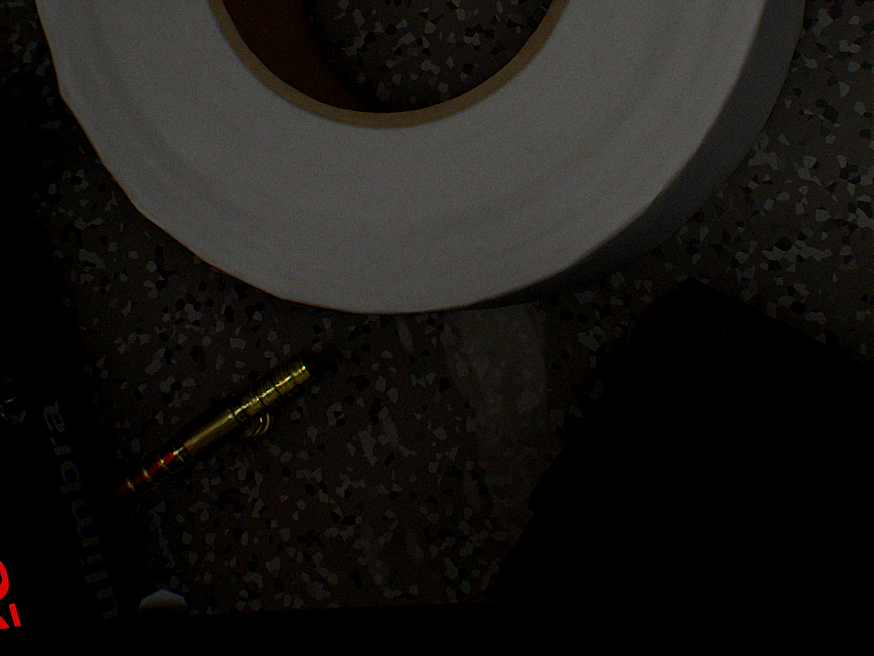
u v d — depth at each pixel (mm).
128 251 448
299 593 430
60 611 398
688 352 381
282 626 76
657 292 412
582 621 76
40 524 402
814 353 388
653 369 376
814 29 407
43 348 429
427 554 423
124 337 447
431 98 430
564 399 416
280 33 413
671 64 360
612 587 352
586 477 351
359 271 375
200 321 442
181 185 387
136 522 443
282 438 434
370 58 434
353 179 377
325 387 432
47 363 429
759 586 339
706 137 359
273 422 434
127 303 447
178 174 387
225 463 437
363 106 421
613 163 362
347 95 422
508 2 426
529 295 389
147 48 391
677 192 372
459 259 370
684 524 347
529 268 365
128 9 393
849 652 332
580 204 364
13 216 457
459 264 369
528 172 367
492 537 419
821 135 405
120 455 445
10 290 426
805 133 406
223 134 385
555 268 364
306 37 430
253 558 434
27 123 457
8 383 407
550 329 418
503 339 421
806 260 404
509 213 367
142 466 412
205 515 438
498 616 76
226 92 386
